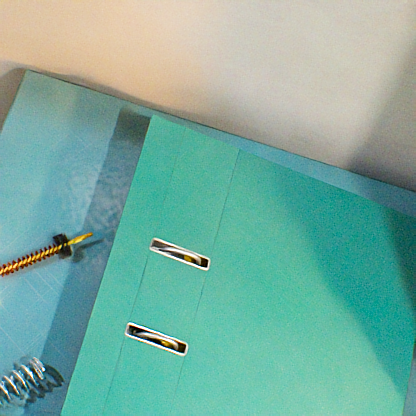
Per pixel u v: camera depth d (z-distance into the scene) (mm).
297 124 1195
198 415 1021
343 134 1188
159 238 1071
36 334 1090
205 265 1115
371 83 1106
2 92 1290
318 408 1057
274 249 1103
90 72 1213
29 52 1211
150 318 1040
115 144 1184
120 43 1157
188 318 1051
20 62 1231
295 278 1099
